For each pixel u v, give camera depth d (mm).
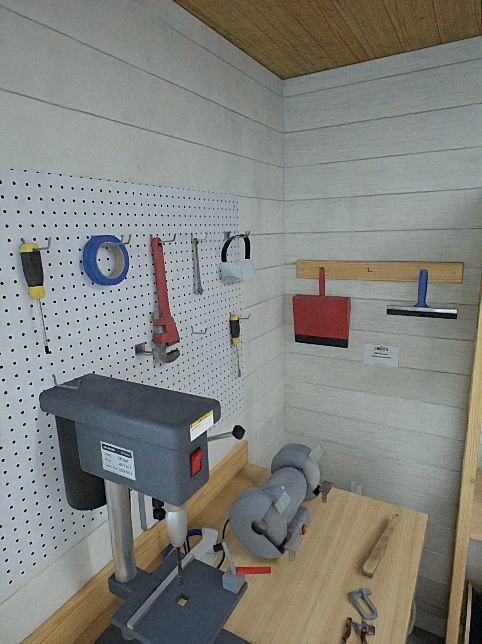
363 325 1760
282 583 1110
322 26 1273
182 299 1211
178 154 1176
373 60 1534
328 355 1869
